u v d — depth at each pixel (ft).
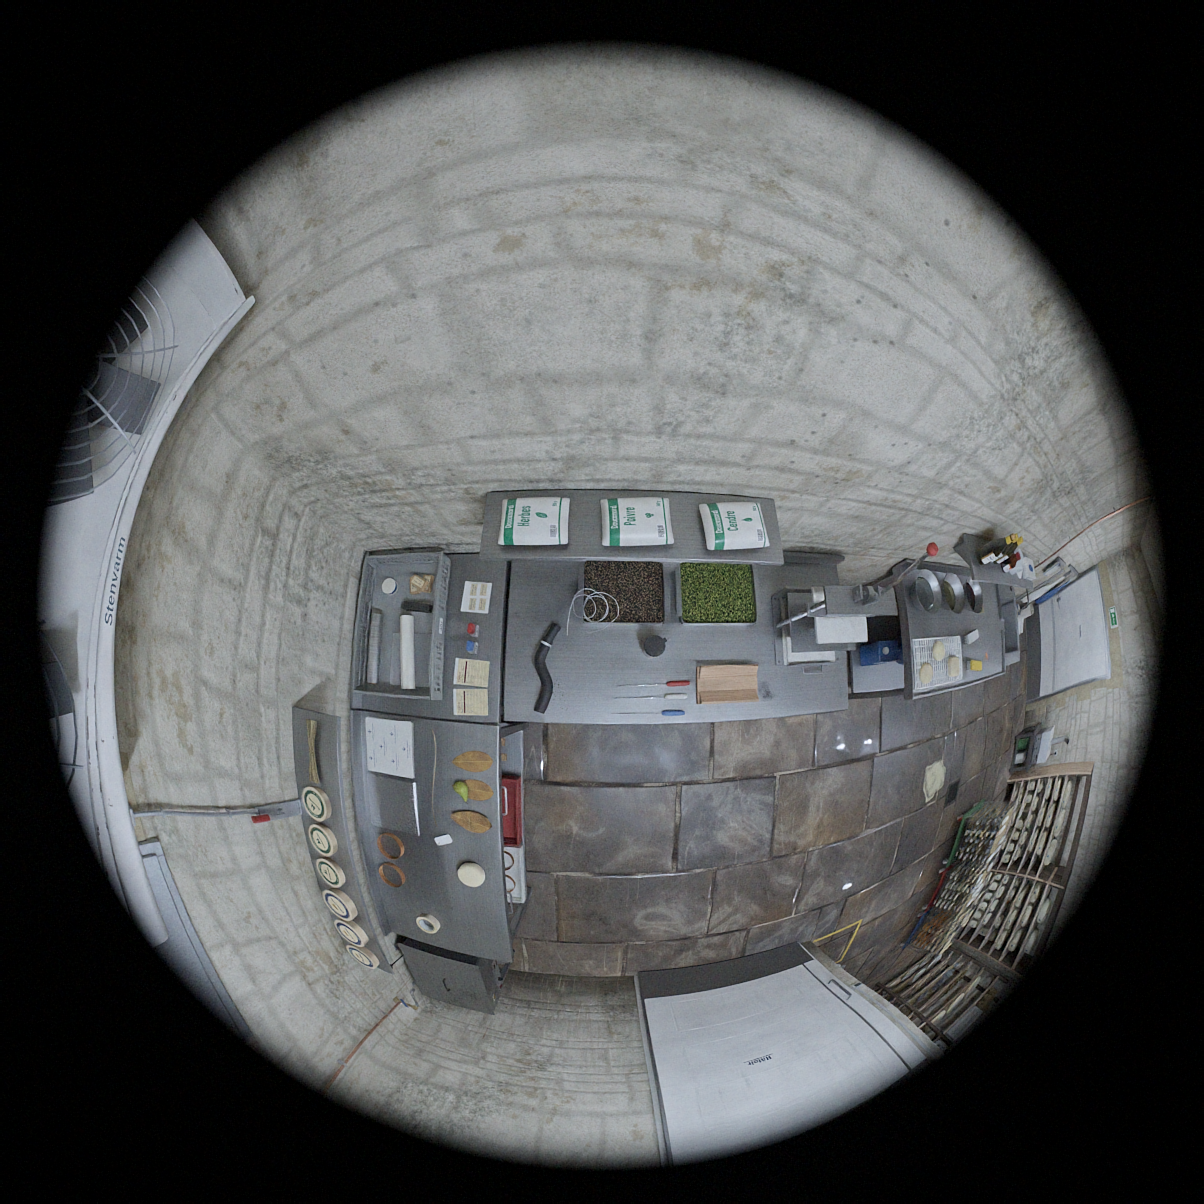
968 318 0.654
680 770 7.465
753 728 7.650
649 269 1.457
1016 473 1.949
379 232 0.845
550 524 3.515
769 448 3.009
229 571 2.410
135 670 0.654
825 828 7.024
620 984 5.756
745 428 2.793
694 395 2.485
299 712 3.374
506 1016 3.839
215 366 0.981
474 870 4.246
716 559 3.640
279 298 0.894
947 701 7.617
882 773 7.273
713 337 1.924
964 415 1.757
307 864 2.806
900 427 2.317
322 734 3.330
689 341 1.984
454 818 4.534
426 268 1.288
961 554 4.172
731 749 7.554
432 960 3.789
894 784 7.173
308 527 3.789
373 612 5.211
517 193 0.865
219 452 1.898
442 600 5.122
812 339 1.759
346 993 1.426
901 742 7.434
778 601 5.266
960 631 5.145
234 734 2.278
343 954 2.311
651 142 0.425
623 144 0.467
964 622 5.185
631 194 0.918
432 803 4.627
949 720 7.479
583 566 5.277
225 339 0.794
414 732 4.866
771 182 0.561
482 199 0.859
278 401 1.936
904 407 2.060
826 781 7.312
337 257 0.877
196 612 1.881
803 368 2.037
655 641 4.805
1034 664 6.935
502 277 1.481
